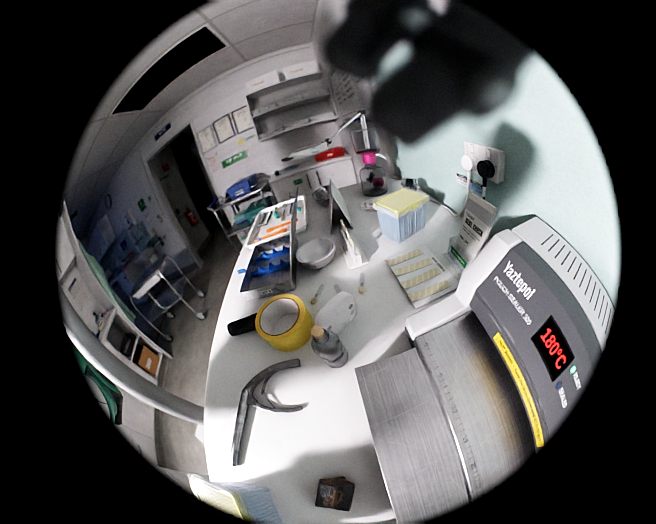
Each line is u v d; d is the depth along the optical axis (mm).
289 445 152
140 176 1374
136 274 1870
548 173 135
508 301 140
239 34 479
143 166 1306
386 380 184
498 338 141
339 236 543
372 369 200
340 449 143
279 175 1682
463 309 214
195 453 375
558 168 105
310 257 478
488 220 247
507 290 146
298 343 288
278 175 1702
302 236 595
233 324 326
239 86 1245
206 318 1597
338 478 94
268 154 1856
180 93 892
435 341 204
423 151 552
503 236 176
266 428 176
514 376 99
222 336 341
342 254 475
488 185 324
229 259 2458
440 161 484
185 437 477
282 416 195
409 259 398
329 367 258
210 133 1491
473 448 66
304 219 683
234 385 243
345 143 1740
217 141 1587
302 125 1503
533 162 163
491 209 234
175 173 2300
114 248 1708
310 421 186
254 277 484
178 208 2401
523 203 230
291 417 193
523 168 196
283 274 467
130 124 573
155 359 953
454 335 200
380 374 192
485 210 250
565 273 90
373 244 477
